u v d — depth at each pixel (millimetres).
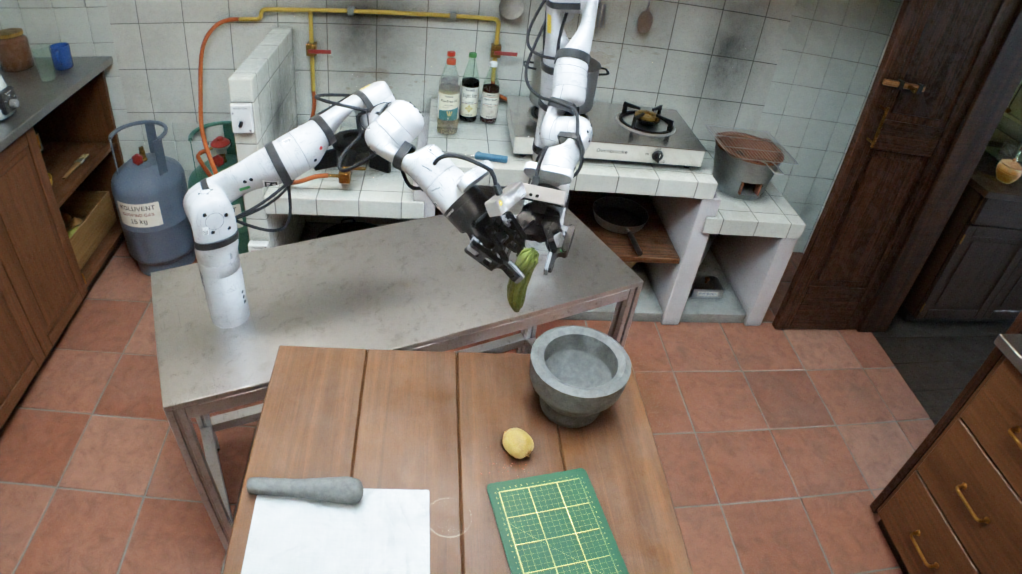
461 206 1026
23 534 1526
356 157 2395
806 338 2646
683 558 921
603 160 2248
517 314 1488
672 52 2513
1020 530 1284
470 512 960
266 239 2221
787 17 2436
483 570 880
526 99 2398
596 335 1145
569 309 1568
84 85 2334
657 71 2562
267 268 1526
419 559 882
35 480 1668
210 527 1661
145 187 2260
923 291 2675
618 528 959
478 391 1172
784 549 1790
